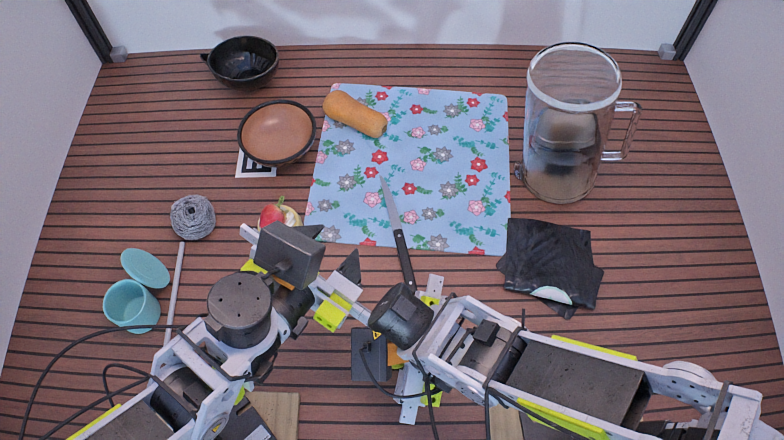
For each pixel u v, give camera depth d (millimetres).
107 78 1103
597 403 393
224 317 471
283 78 1086
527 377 449
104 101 1069
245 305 483
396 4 1036
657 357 786
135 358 798
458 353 555
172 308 832
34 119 890
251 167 976
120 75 1106
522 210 923
